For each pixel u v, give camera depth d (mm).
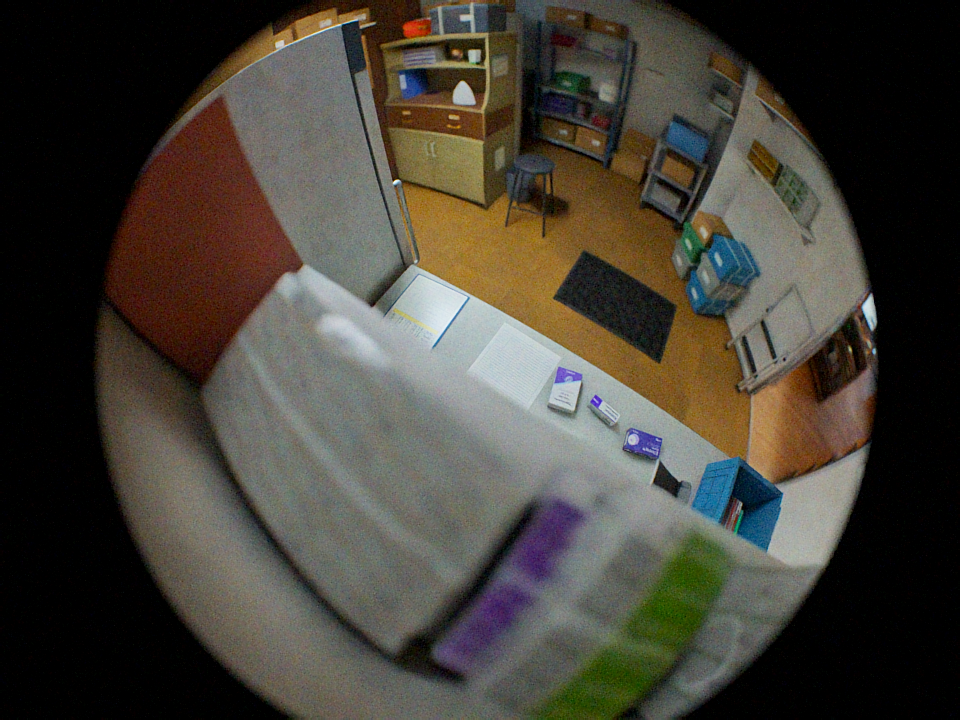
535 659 104
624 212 2581
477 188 2371
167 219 149
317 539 165
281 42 592
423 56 1499
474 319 1002
